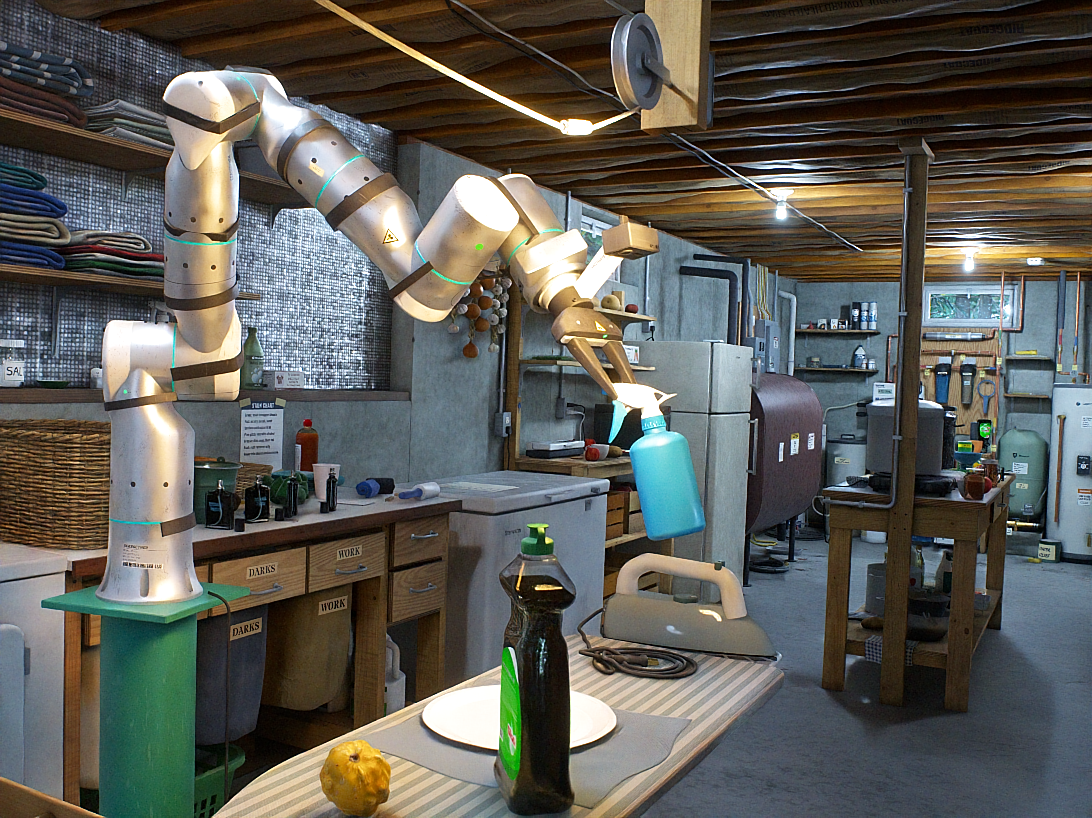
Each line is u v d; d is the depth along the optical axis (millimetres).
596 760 1100
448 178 4393
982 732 3827
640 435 5412
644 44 1365
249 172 3117
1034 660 4889
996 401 8050
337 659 2945
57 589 1938
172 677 1540
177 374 1529
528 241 1405
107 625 1526
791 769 3407
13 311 2776
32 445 2195
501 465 4896
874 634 4427
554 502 4104
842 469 8760
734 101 3610
